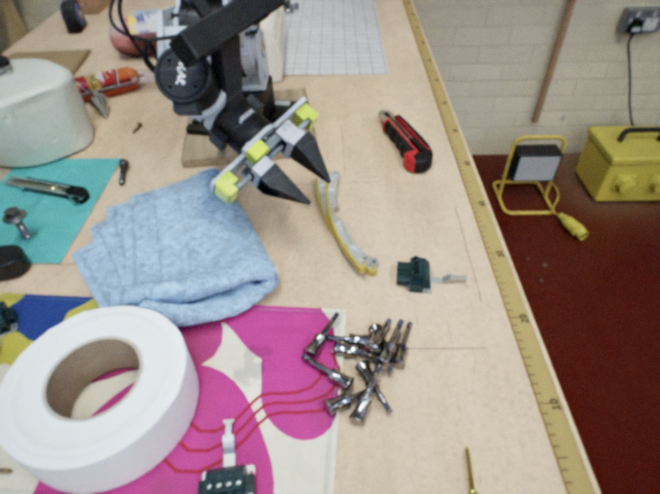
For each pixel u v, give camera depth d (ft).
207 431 1.373
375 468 1.297
